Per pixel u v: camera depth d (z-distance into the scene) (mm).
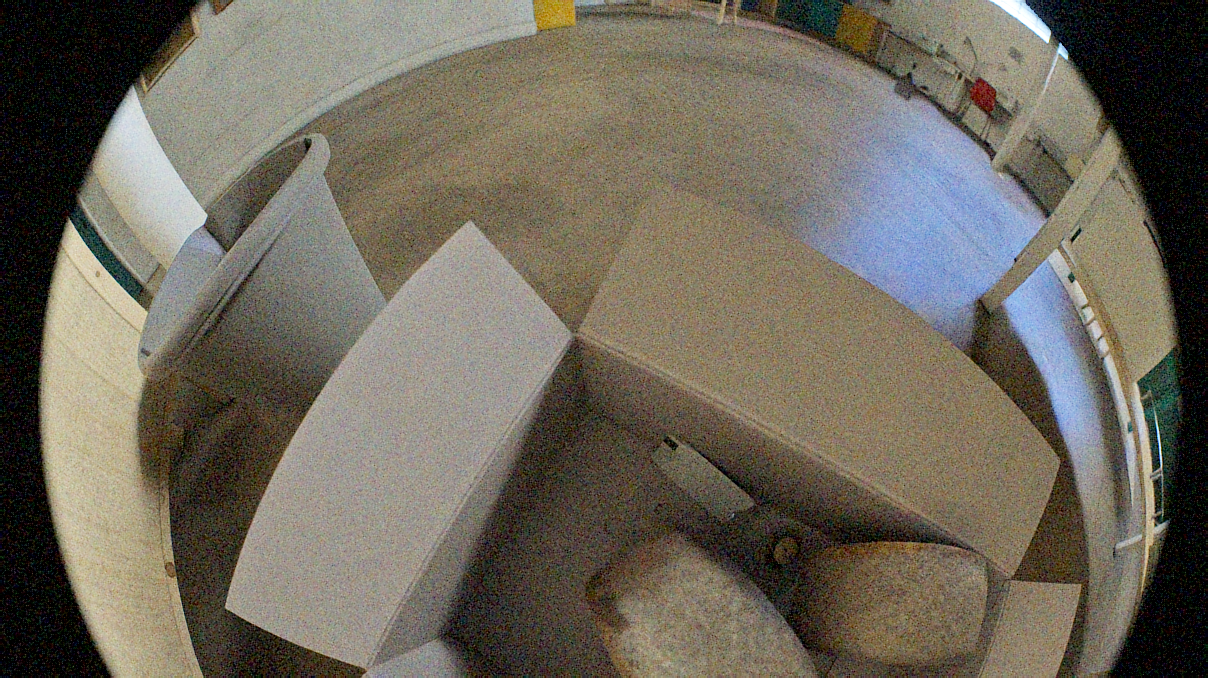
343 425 152
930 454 188
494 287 205
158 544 135
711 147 630
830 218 546
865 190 610
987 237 627
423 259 496
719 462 315
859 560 195
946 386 184
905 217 583
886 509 210
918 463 191
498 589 313
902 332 194
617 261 240
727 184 569
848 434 205
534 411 248
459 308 191
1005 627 129
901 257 519
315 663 256
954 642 114
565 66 918
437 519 194
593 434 378
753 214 534
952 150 1007
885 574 172
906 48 1903
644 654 150
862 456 203
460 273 188
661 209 233
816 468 223
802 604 225
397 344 169
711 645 144
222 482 341
